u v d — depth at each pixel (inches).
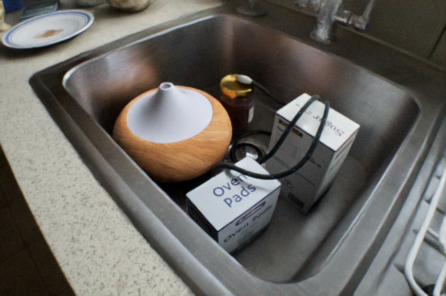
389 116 16.60
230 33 22.90
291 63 20.36
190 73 23.25
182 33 20.49
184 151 15.47
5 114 12.70
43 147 11.17
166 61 20.78
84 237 8.46
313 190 15.09
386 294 7.53
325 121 13.38
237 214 12.00
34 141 11.41
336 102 19.14
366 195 11.78
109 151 11.00
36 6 22.69
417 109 14.26
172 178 15.84
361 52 18.15
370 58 17.60
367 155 19.01
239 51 23.51
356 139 19.28
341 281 7.63
